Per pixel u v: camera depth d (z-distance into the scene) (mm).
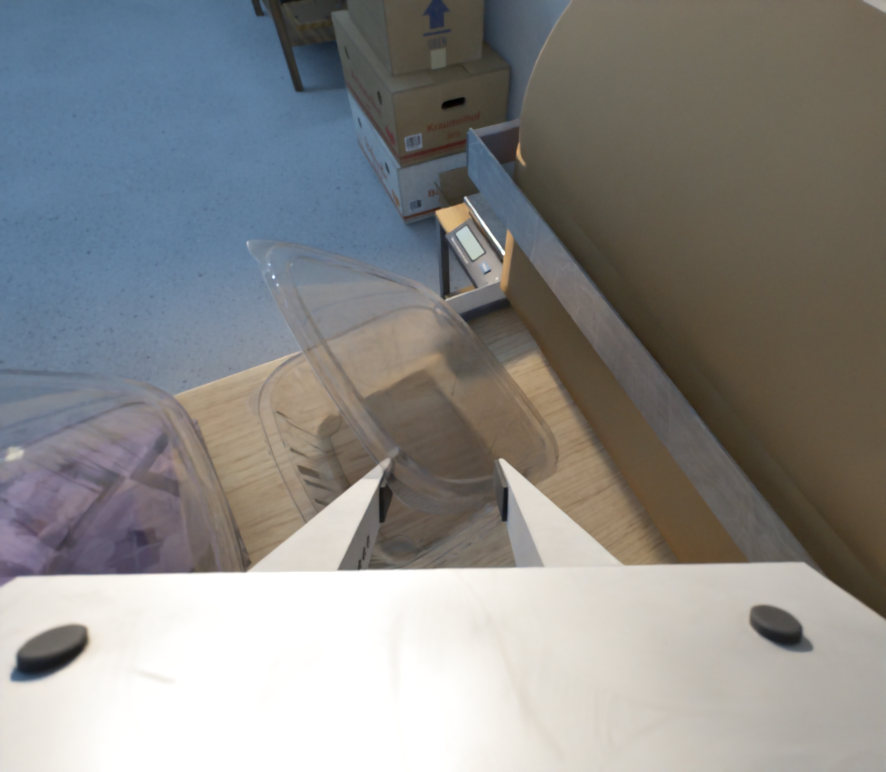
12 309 1413
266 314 1457
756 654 54
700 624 60
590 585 67
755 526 171
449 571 70
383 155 1573
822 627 60
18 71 2063
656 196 180
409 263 1603
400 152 1428
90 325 1400
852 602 65
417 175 1538
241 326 1429
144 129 1901
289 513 326
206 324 1425
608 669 51
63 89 2012
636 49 183
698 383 197
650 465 260
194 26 2354
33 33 2233
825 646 56
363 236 1657
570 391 322
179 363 1350
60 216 1624
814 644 57
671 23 176
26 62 2103
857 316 135
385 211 1730
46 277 1483
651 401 202
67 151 1804
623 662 52
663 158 176
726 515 184
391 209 1738
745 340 163
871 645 57
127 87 2047
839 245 137
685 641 56
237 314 1451
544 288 299
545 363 403
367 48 1383
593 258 234
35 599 60
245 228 1644
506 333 417
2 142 1809
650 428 245
